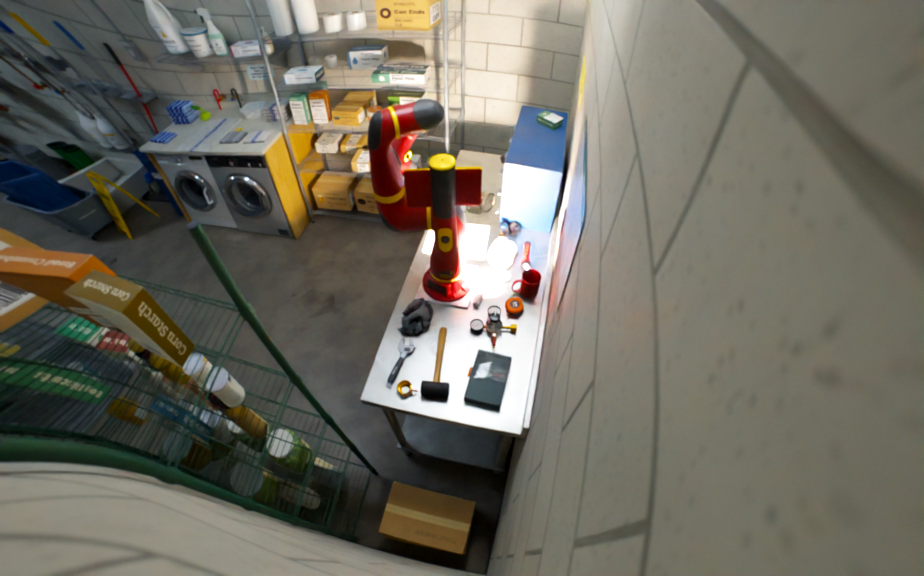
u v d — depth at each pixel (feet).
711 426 0.595
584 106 4.360
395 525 5.737
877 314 0.295
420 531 5.707
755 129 0.550
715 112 0.724
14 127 11.408
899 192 0.298
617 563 0.816
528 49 7.106
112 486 1.336
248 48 7.071
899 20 0.345
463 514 5.898
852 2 0.397
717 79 0.707
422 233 10.383
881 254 0.301
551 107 8.118
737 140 0.621
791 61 0.462
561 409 2.387
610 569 0.845
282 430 4.772
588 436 1.520
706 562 0.469
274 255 9.865
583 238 2.858
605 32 2.877
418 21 5.905
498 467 6.449
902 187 0.297
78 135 10.984
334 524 6.372
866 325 0.303
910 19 0.338
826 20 0.421
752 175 0.564
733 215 0.635
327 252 9.947
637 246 1.329
